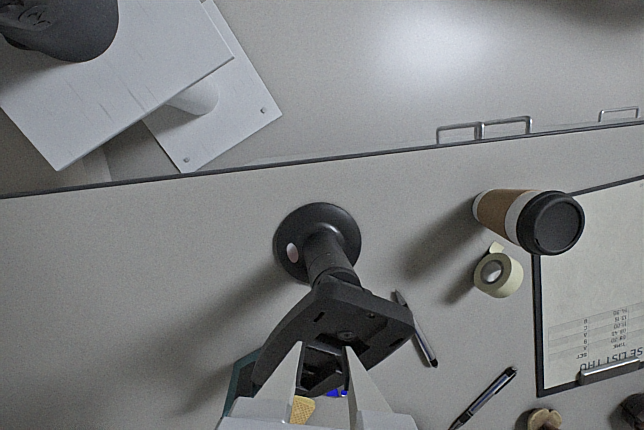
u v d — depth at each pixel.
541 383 0.473
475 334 0.440
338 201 0.371
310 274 0.274
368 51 1.171
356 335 0.223
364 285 0.401
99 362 0.383
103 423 0.404
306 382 0.286
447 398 0.462
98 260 0.354
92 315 0.368
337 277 0.246
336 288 0.183
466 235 0.401
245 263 0.375
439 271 0.409
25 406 0.386
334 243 0.320
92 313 0.368
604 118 1.347
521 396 0.478
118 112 0.481
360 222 0.380
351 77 1.186
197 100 0.926
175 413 0.413
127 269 0.360
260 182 0.354
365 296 0.187
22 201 0.330
